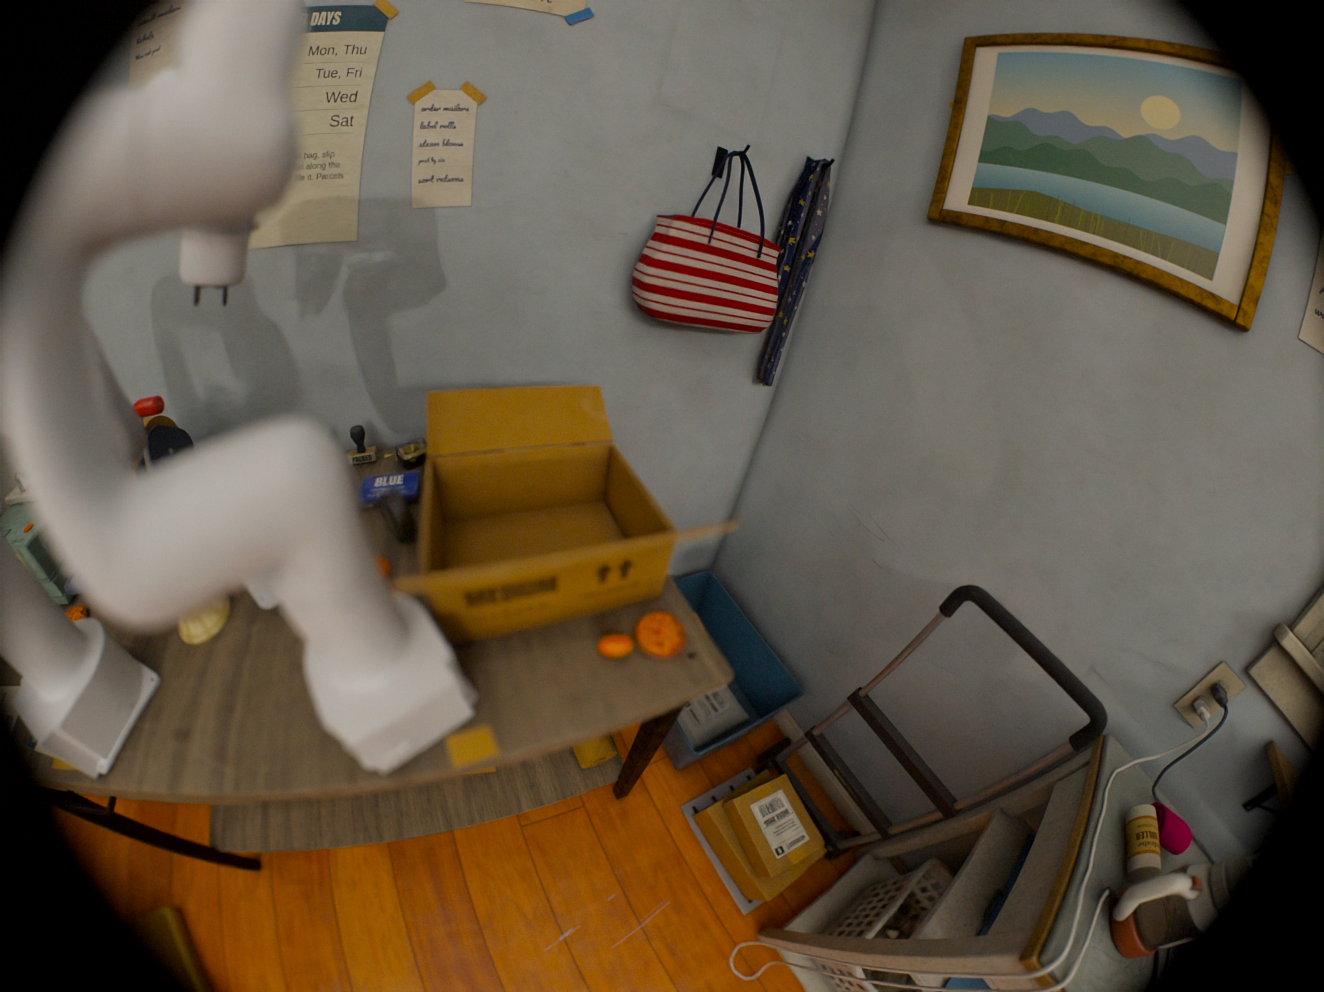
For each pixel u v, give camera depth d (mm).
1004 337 492
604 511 587
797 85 533
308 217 342
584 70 400
